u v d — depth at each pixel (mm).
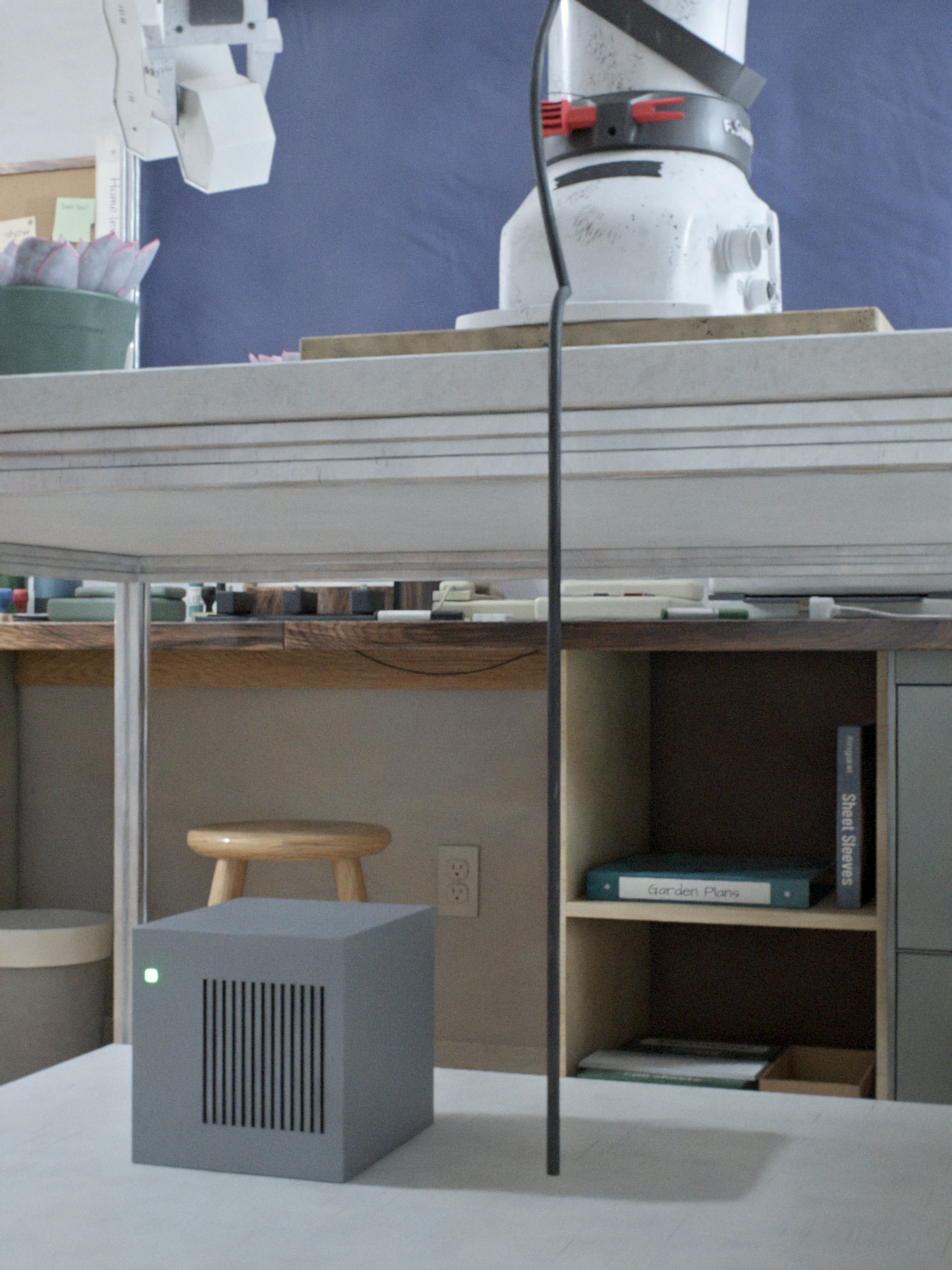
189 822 3331
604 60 1066
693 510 1652
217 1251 1595
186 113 1579
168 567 2438
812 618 2453
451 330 993
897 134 2202
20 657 3399
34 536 2038
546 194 968
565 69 1086
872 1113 2081
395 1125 1924
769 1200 1748
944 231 2184
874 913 2475
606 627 2443
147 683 2464
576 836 2630
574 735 2621
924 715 2338
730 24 1080
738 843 2983
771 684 2970
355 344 1009
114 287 1423
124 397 1038
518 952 3140
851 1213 1707
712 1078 2552
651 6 1053
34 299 1381
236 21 1488
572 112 1053
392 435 1000
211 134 1542
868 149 2213
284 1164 1818
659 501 1556
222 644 2614
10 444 1072
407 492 1475
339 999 1802
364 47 2414
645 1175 1832
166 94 1560
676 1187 1791
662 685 3024
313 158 2441
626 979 2887
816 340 921
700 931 3001
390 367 990
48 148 3434
